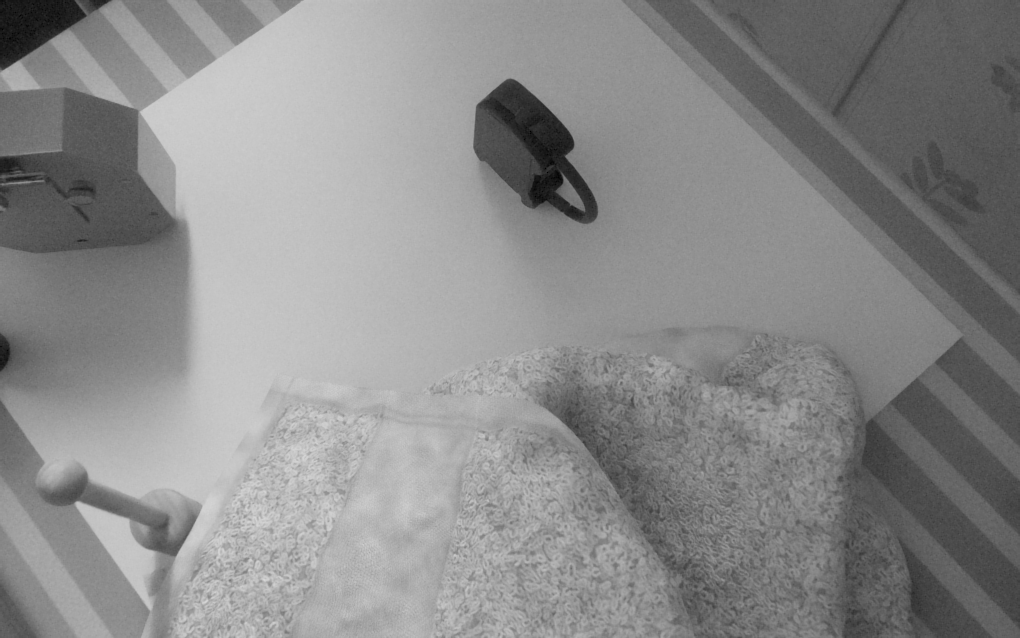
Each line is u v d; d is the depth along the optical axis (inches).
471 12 16.60
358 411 13.82
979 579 13.91
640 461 13.04
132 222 14.60
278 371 14.76
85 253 15.32
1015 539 14.07
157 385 14.70
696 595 12.66
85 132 12.80
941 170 20.06
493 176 15.70
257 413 14.29
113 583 13.90
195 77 16.23
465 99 16.11
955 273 15.26
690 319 14.99
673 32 16.54
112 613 13.78
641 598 11.19
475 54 16.36
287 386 14.44
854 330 14.94
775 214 15.50
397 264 15.26
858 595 13.23
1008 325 15.01
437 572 12.20
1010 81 17.14
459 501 12.38
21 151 12.49
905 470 14.36
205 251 15.33
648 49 16.38
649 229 15.43
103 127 13.00
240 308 15.05
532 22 16.54
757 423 12.14
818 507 11.89
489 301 15.08
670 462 12.83
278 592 12.48
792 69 21.86
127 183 13.40
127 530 14.07
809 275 15.20
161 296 15.11
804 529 11.99
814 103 16.19
